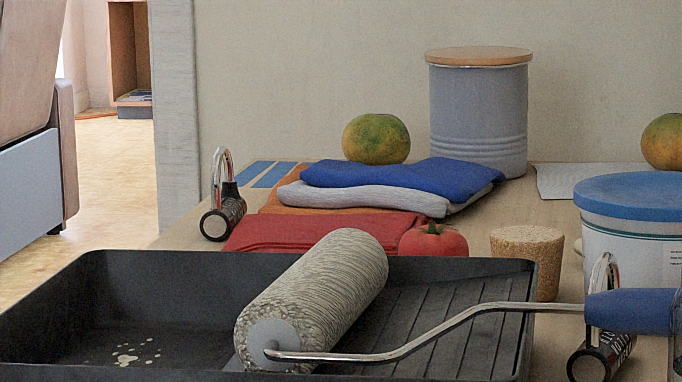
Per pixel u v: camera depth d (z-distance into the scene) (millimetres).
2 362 961
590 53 1838
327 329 904
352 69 1893
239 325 899
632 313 909
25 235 4401
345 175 1488
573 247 1284
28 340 1004
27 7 4182
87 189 5487
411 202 1434
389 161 1694
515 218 1468
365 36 1882
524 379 918
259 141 1934
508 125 1631
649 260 1075
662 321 904
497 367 868
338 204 1458
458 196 1456
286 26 1896
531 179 1650
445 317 988
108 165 5937
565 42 1840
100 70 7415
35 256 4528
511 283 1040
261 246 1317
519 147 1649
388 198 1441
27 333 1003
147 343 1090
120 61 7110
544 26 1840
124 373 853
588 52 1838
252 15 1901
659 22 1815
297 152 1929
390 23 1873
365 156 1690
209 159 1951
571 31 1836
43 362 1028
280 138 1929
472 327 956
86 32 7386
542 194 1565
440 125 1647
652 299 908
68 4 7166
